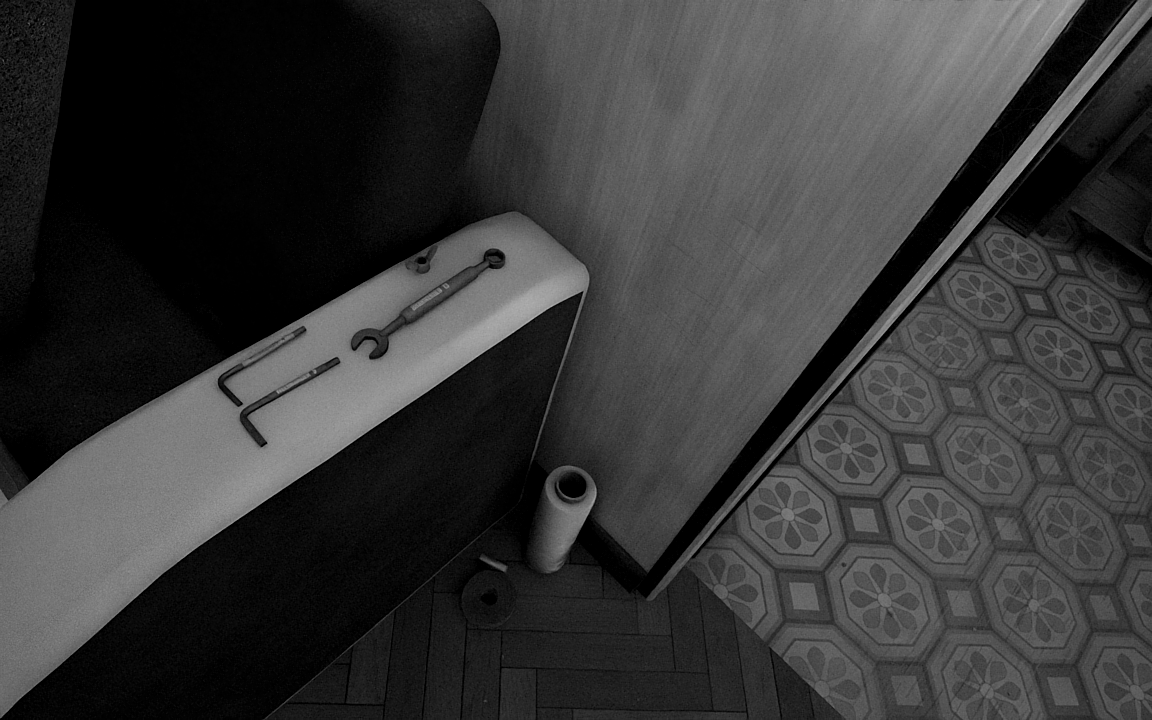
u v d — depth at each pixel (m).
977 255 1.840
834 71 0.555
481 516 1.091
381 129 0.638
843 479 1.412
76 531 0.535
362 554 0.830
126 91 0.854
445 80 0.620
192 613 0.623
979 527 1.408
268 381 0.614
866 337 0.656
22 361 0.833
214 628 0.675
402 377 0.642
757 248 0.687
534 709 1.095
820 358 0.702
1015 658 1.275
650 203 0.749
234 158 0.772
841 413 1.497
